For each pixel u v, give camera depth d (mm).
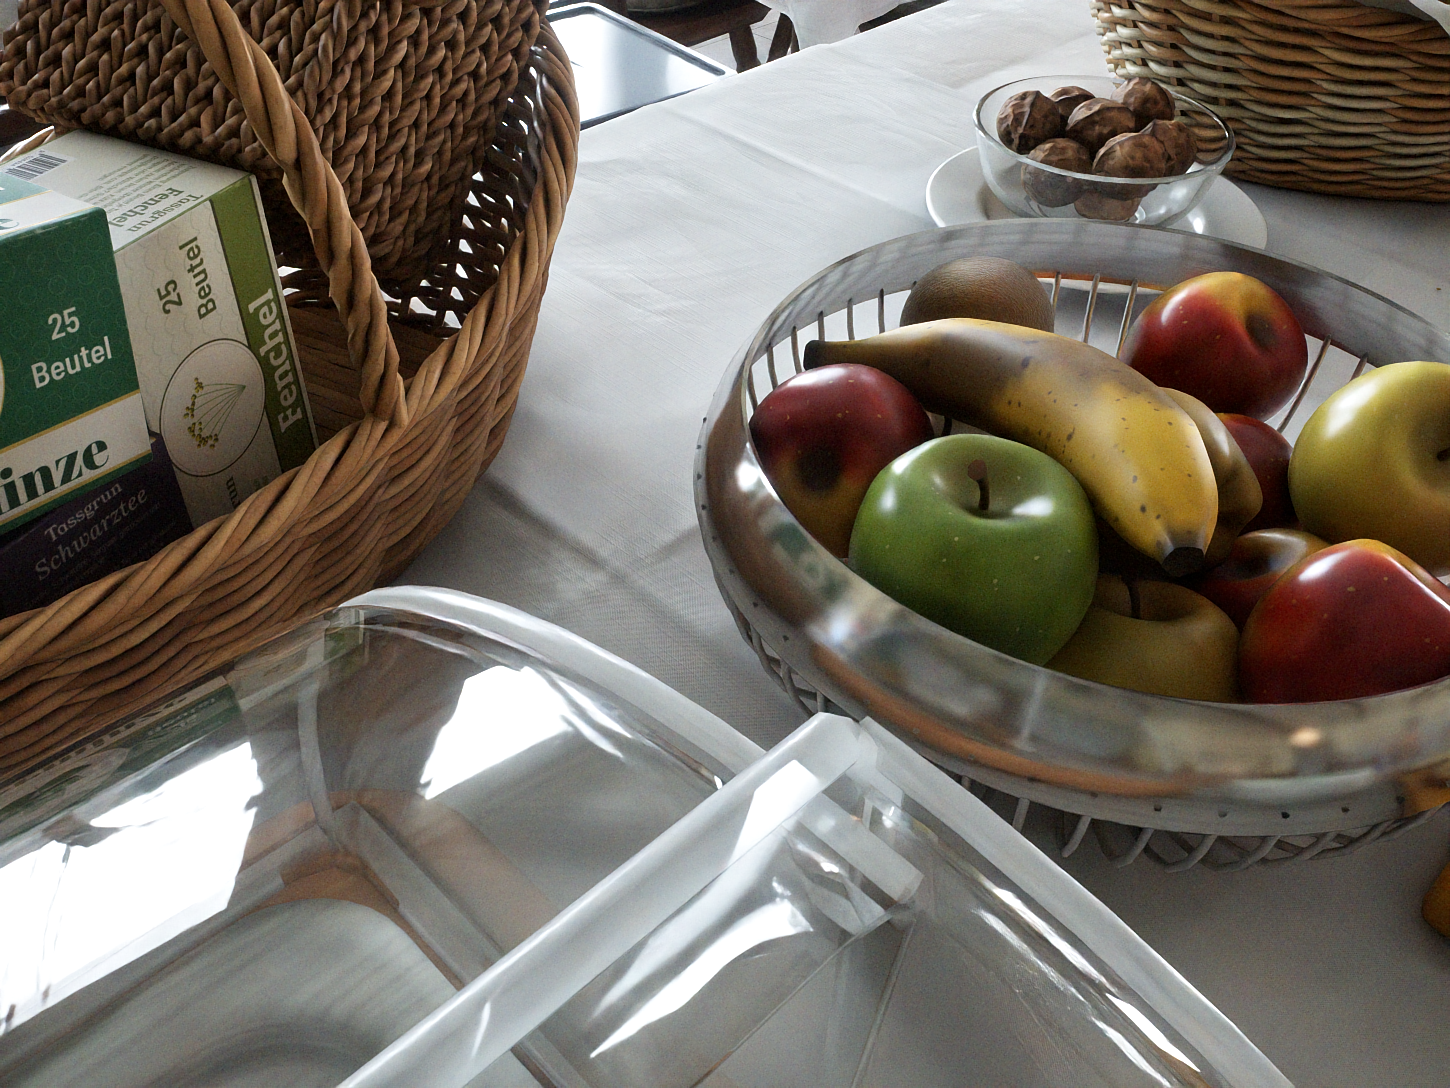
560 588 459
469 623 445
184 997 284
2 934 350
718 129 759
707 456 384
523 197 511
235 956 292
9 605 349
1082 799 302
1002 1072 326
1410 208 700
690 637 441
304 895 308
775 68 835
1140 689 337
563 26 1100
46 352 328
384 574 442
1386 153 674
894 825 383
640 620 447
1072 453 343
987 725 305
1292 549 382
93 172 396
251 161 393
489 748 403
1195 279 452
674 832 380
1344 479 373
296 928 298
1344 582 321
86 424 346
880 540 323
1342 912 363
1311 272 447
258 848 314
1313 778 294
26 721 327
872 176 716
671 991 342
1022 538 310
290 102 333
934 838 380
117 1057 274
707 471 380
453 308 561
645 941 353
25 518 339
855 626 321
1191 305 440
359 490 386
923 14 920
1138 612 362
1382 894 368
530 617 447
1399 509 364
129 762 379
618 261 639
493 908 303
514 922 301
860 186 706
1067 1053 331
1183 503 312
